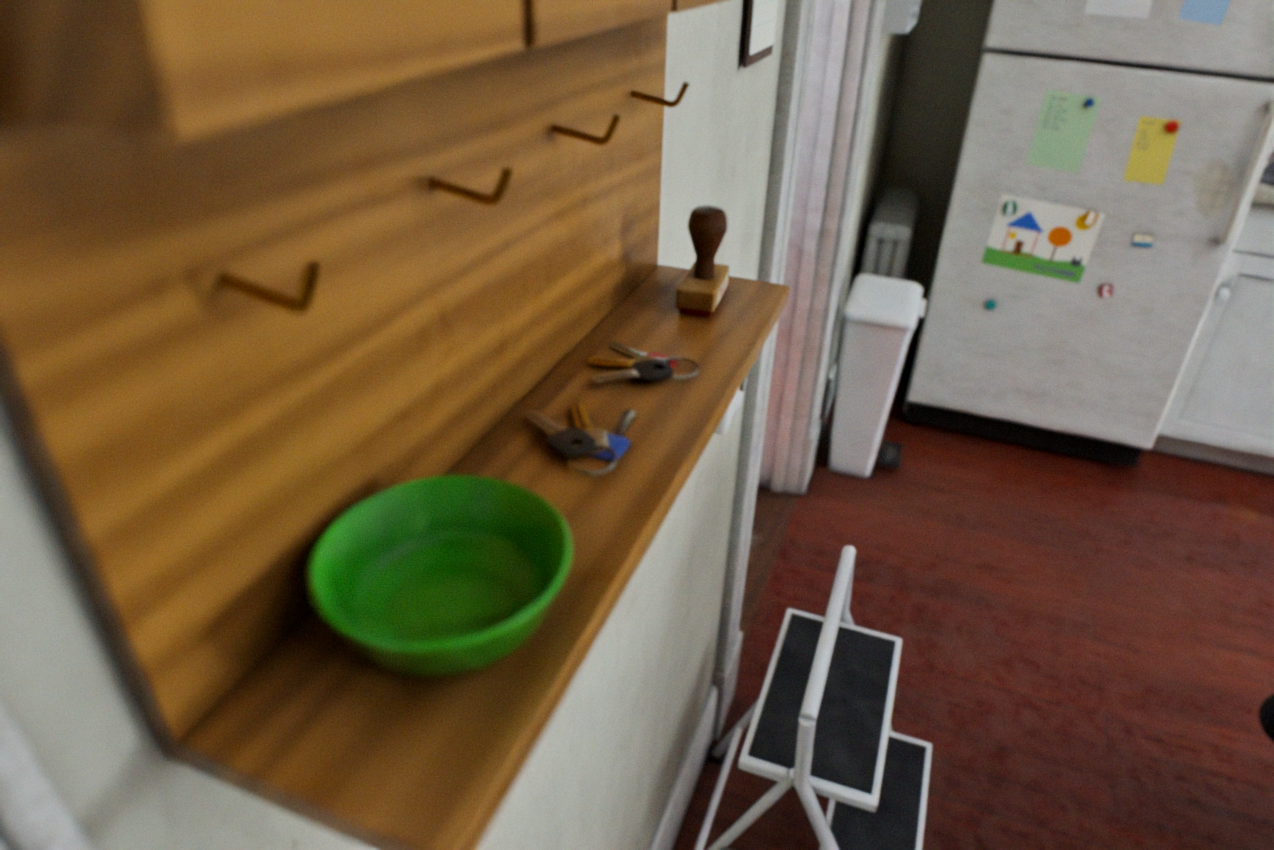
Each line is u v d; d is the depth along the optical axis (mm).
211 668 284
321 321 303
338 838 414
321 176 286
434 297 371
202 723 282
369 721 286
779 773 1121
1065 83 2093
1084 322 2372
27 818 216
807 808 1100
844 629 1352
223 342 260
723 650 1566
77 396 215
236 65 170
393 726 285
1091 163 2163
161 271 232
